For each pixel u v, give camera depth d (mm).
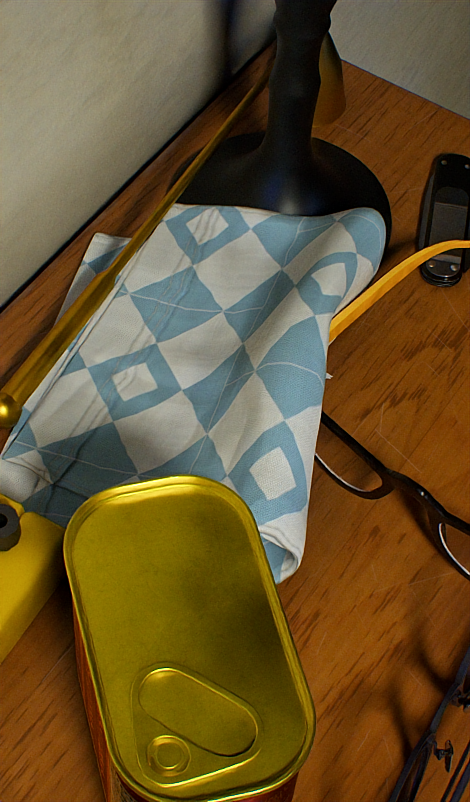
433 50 948
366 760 491
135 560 435
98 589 429
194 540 440
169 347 575
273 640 422
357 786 485
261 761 401
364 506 548
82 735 491
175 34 622
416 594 528
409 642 517
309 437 511
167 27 612
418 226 630
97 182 628
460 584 531
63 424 555
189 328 579
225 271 591
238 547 439
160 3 596
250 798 402
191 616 425
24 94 541
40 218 600
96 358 573
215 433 532
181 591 430
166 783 394
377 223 568
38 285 602
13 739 489
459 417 573
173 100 652
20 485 542
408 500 550
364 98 675
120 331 581
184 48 636
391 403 576
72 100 574
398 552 537
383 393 578
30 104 548
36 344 585
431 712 502
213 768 397
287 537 495
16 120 545
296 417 509
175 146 651
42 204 595
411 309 604
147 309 587
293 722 408
